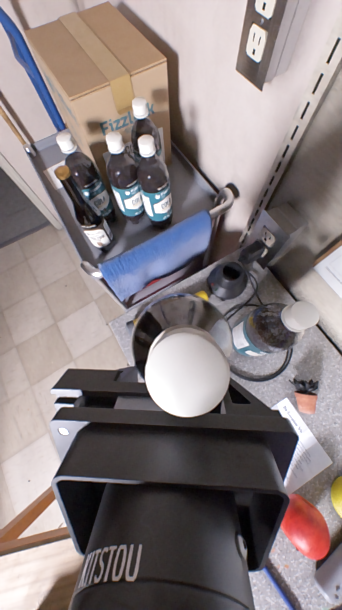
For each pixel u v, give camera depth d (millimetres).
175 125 655
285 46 288
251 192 510
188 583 52
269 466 74
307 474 367
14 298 1500
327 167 283
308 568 332
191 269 945
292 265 432
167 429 85
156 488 70
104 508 73
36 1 796
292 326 237
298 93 319
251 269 494
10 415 1262
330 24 255
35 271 1560
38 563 416
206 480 69
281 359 429
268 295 472
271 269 501
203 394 72
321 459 373
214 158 568
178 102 585
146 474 71
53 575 410
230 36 367
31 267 1573
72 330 1405
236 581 58
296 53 298
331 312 404
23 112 1017
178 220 608
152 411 90
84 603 54
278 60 298
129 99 475
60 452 95
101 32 494
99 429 87
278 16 256
